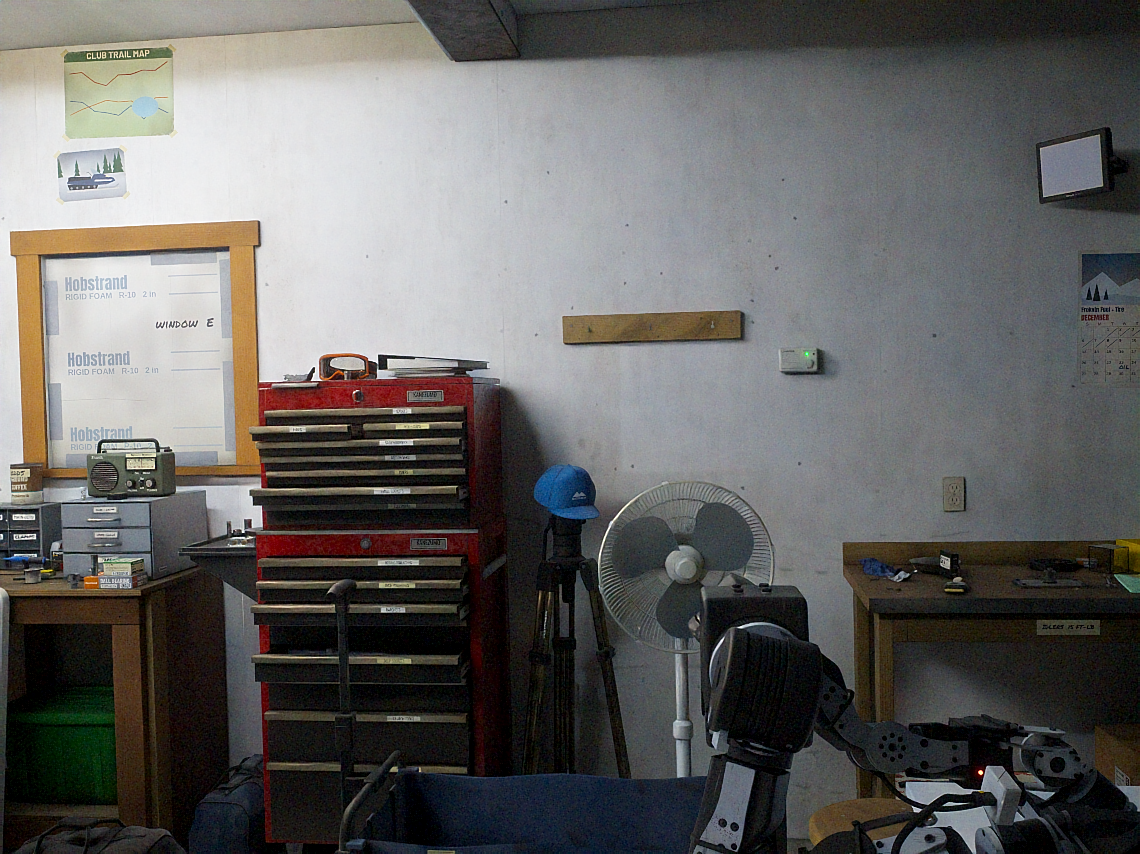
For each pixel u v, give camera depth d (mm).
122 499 3558
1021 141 3542
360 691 3336
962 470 3595
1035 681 3586
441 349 3798
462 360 3442
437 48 3769
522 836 2751
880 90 3591
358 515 3353
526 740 3396
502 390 3776
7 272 3989
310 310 3852
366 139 3809
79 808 3524
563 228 3733
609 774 3769
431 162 3783
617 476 3735
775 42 3628
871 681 3651
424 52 3775
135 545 3501
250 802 3460
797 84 3623
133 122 3911
